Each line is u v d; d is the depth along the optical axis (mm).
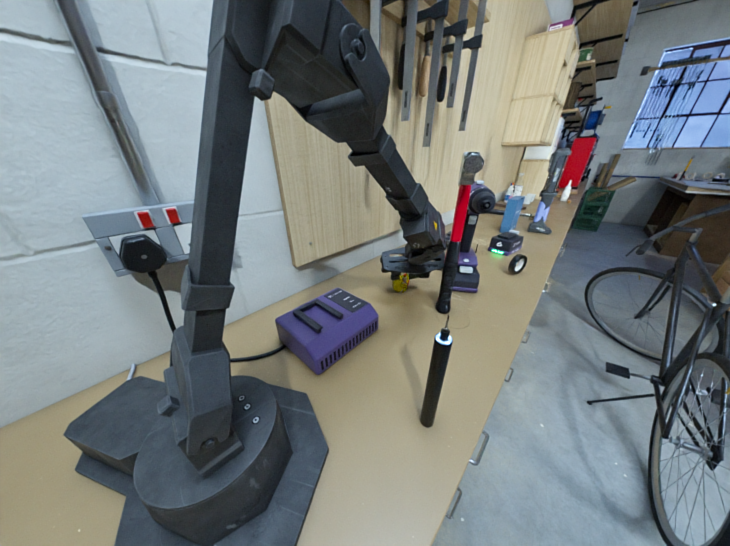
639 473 952
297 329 387
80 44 248
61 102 262
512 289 606
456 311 524
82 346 340
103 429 249
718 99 3376
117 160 309
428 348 424
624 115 3991
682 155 3725
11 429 300
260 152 439
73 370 341
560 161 911
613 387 1317
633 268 1346
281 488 237
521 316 503
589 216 4063
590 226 4323
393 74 596
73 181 287
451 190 1074
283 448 244
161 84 316
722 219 2639
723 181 3007
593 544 778
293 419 302
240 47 128
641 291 2244
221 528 198
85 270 319
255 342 444
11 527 216
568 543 783
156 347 412
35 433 295
